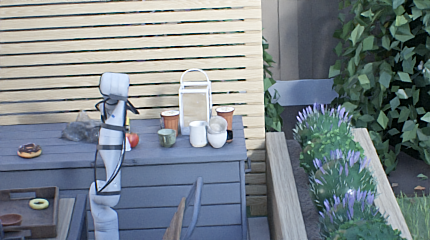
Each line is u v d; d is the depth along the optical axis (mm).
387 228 4438
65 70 5910
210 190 5477
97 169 5414
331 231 4776
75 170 5408
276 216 5334
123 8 5840
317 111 5879
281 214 5156
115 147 4826
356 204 4820
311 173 5527
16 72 5896
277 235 5322
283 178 5553
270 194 5795
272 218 5704
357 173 5106
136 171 5428
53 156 5434
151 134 5689
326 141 5506
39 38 5855
